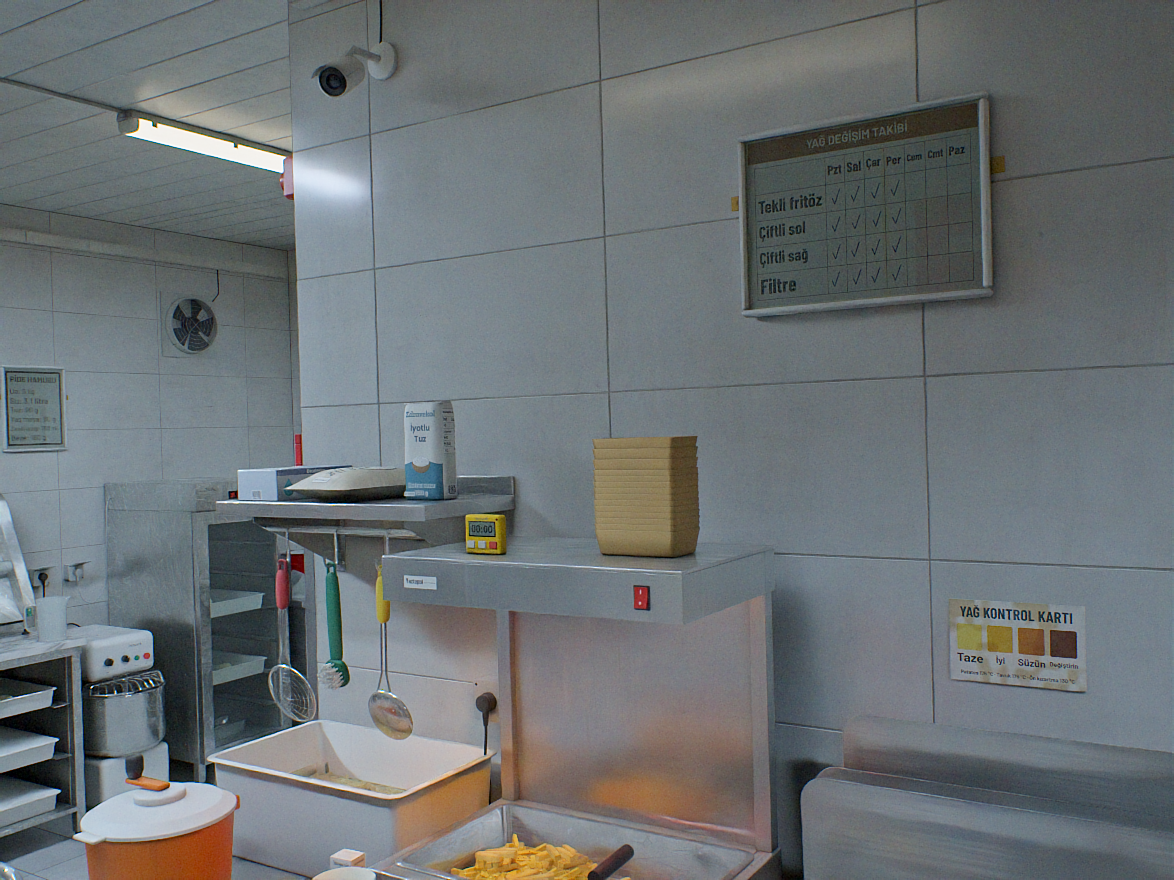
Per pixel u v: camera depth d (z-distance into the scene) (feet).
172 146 13.791
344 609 7.979
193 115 12.497
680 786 6.123
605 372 6.705
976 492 5.522
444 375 7.405
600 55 6.671
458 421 7.348
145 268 18.937
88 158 14.252
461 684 7.394
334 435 7.989
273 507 7.022
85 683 16.844
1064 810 4.960
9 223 16.870
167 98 11.848
